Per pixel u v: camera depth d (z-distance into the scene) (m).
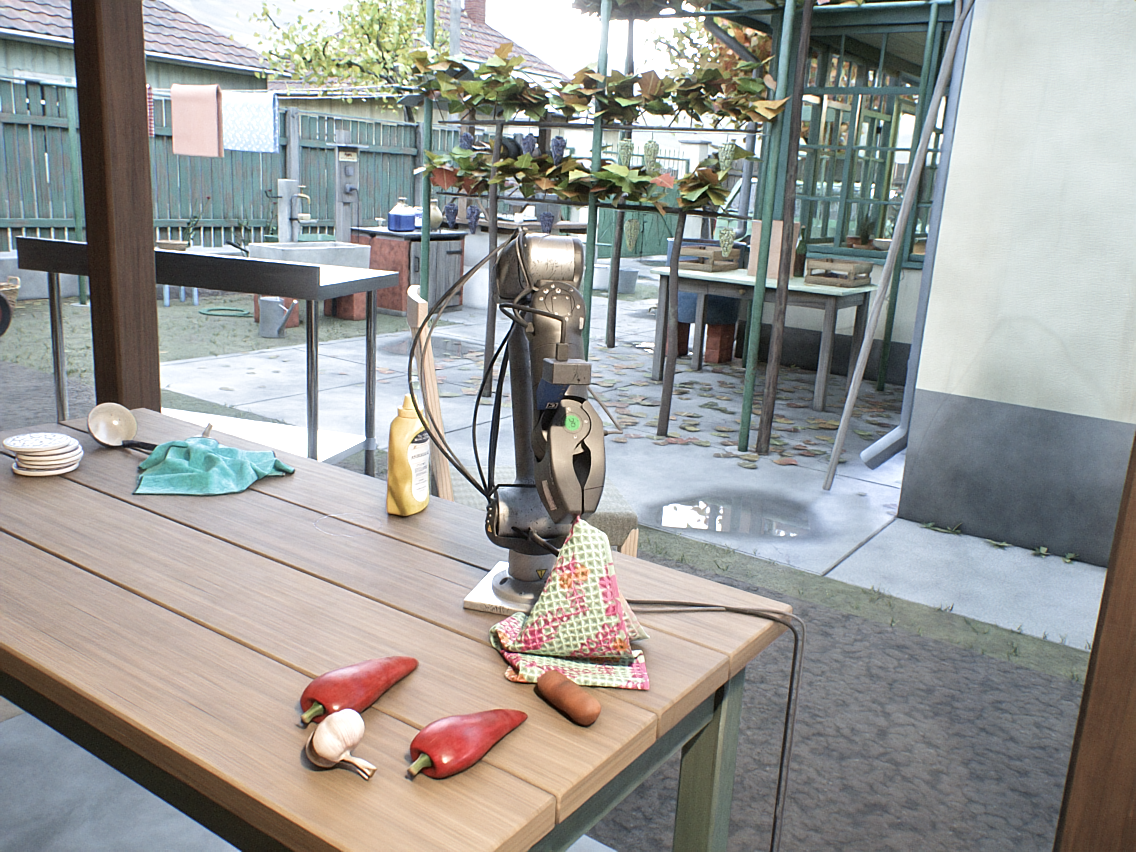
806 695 2.647
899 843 2.074
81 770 2.148
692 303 7.268
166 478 1.660
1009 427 3.841
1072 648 3.034
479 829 0.851
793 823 2.115
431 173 5.919
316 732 0.905
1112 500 3.681
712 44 18.720
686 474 4.569
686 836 1.388
